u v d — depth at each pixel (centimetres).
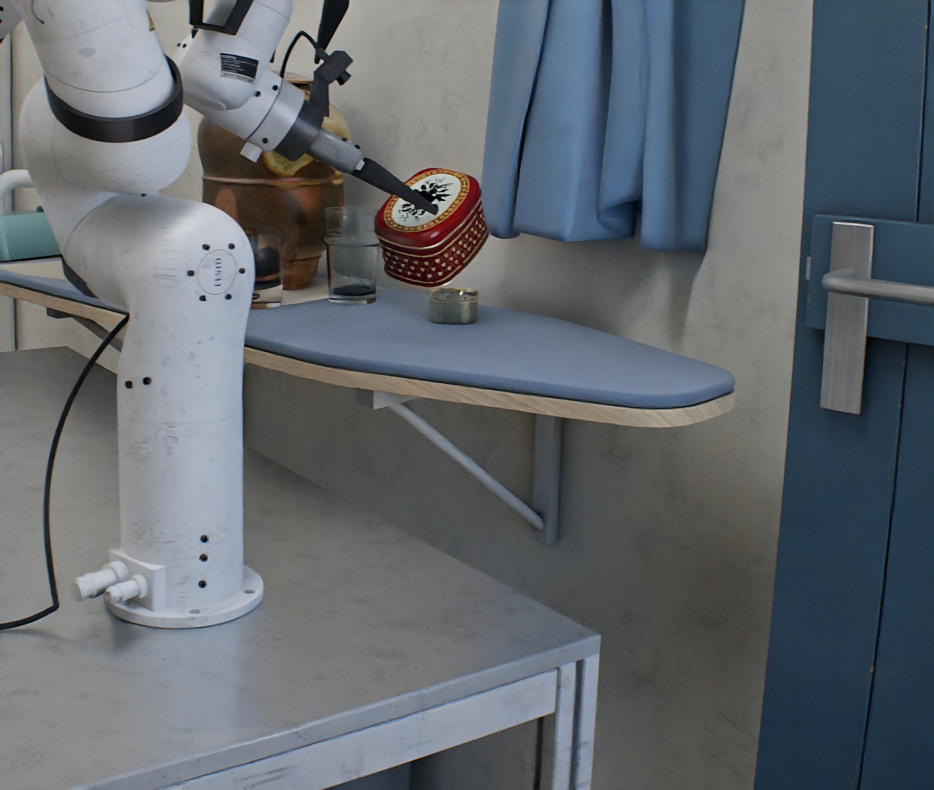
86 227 97.9
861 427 118.3
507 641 92.1
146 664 86.9
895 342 115.3
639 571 154.9
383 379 131.4
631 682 156.9
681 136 142.5
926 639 115.2
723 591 146.5
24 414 150.2
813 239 118.2
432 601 99.2
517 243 164.3
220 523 94.8
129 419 93.5
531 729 94.6
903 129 113.1
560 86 140.2
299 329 147.1
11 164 254.2
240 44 119.2
